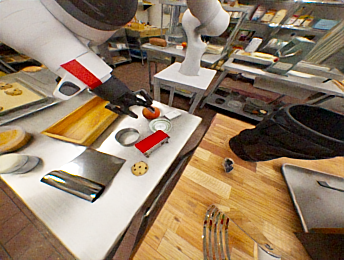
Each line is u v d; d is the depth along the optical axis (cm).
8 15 11.6
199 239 22.4
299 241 23.4
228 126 46.3
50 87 56.8
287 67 93.7
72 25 15.2
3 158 26.0
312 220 25.9
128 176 30.4
